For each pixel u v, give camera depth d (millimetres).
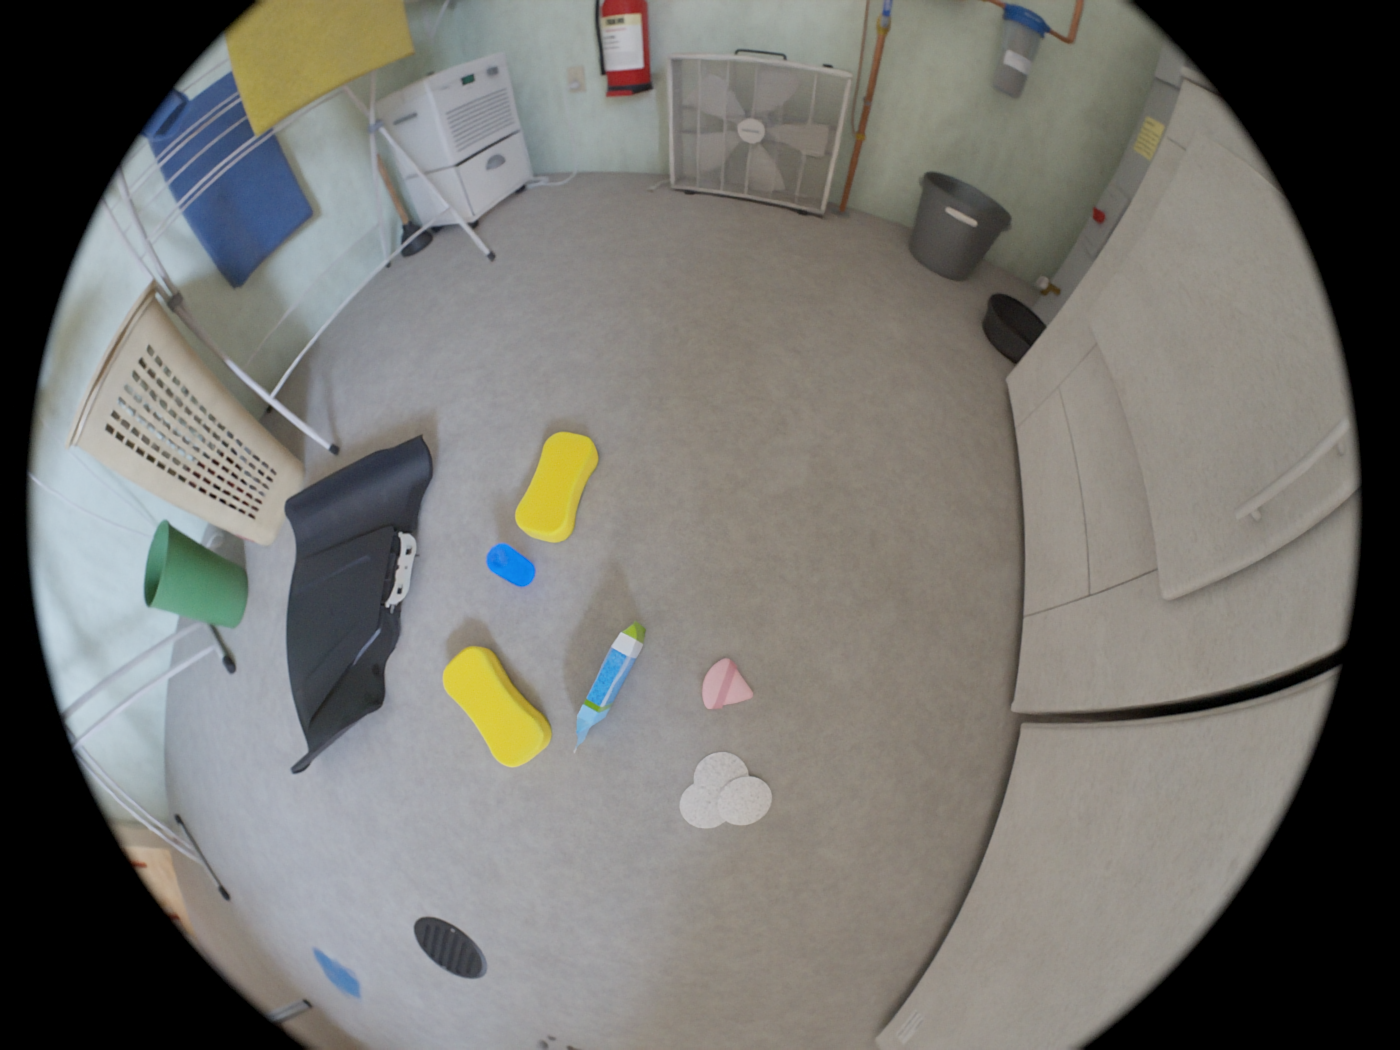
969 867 368
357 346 829
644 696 512
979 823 402
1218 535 154
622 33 592
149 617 342
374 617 527
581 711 430
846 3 430
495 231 1034
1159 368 255
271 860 271
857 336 798
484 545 599
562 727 490
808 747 481
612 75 737
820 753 476
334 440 695
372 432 699
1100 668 308
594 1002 277
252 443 480
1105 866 144
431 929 307
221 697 416
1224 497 149
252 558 568
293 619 514
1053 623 434
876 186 988
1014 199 777
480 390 733
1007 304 823
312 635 506
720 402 713
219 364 534
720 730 493
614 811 442
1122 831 155
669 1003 284
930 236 862
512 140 938
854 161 875
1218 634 135
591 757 474
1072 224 713
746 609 563
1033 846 276
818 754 476
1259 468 96
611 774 465
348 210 753
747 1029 248
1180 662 180
